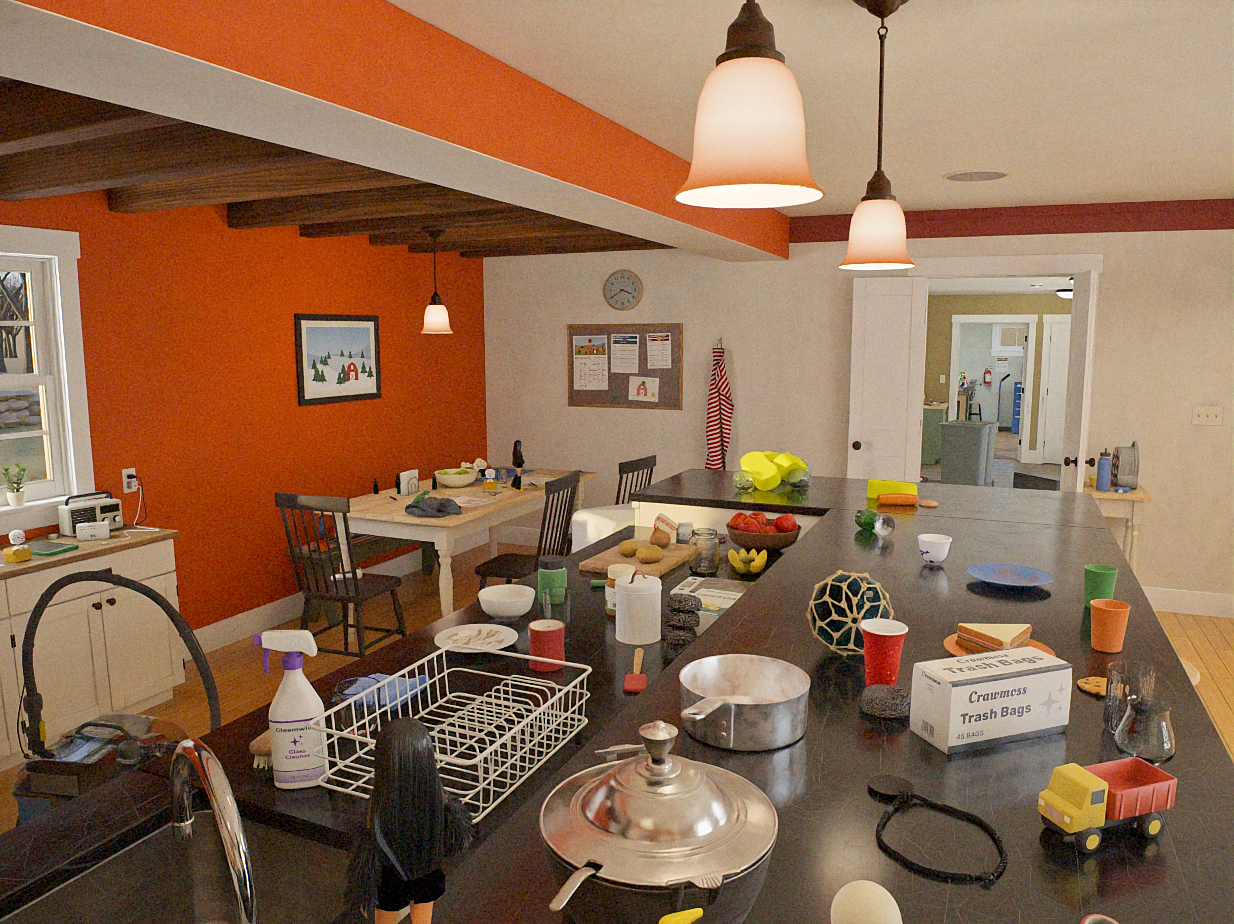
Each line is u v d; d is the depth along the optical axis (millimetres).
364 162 2533
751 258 5731
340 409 5447
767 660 1447
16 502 3591
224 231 4546
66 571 3382
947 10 2088
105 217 3921
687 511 3352
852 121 3210
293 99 1845
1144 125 3182
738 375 6114
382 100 2044
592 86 2768
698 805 866
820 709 1427
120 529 3863
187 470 4426
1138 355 5097
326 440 5349
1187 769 1202
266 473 4918
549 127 2784
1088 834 1003
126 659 3660
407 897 712
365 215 4191
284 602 5076
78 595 3434
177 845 1380
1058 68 2525
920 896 938
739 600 2025
